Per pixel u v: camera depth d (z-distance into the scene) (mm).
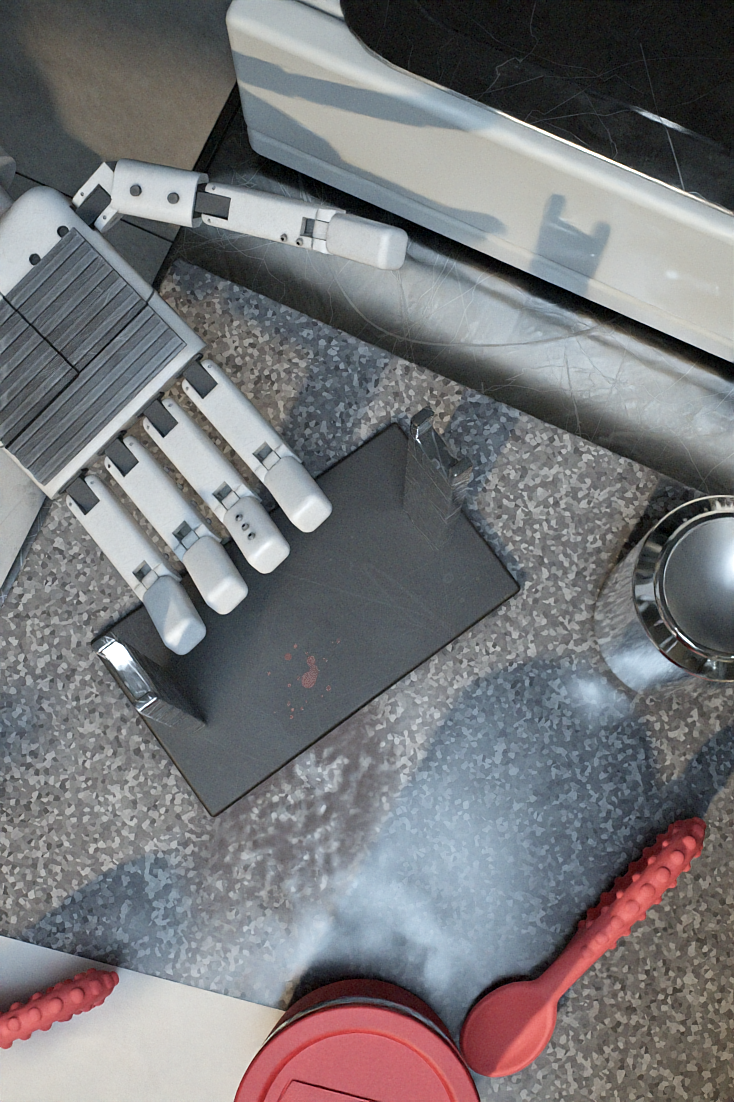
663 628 567
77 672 687
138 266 1679
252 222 570
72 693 686
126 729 683
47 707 685
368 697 679
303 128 683
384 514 692
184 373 591
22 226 579
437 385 708
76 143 1700
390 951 669
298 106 663
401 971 667
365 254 541
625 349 734
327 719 678
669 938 670
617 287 695
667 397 731
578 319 736
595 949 629
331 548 690
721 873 674
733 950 669
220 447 704
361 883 673
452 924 671
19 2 1726
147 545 582
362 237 542
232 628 684
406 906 672
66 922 670
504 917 671
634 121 605
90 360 581
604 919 628
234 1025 663
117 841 676
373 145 667
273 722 678
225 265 740
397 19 611
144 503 585
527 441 704
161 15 1724
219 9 1725
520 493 701
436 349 734
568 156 607
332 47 614
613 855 675
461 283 739
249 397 707
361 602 686
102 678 687
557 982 636
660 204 605
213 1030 663
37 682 687
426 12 616
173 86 1711
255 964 668
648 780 681
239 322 713
